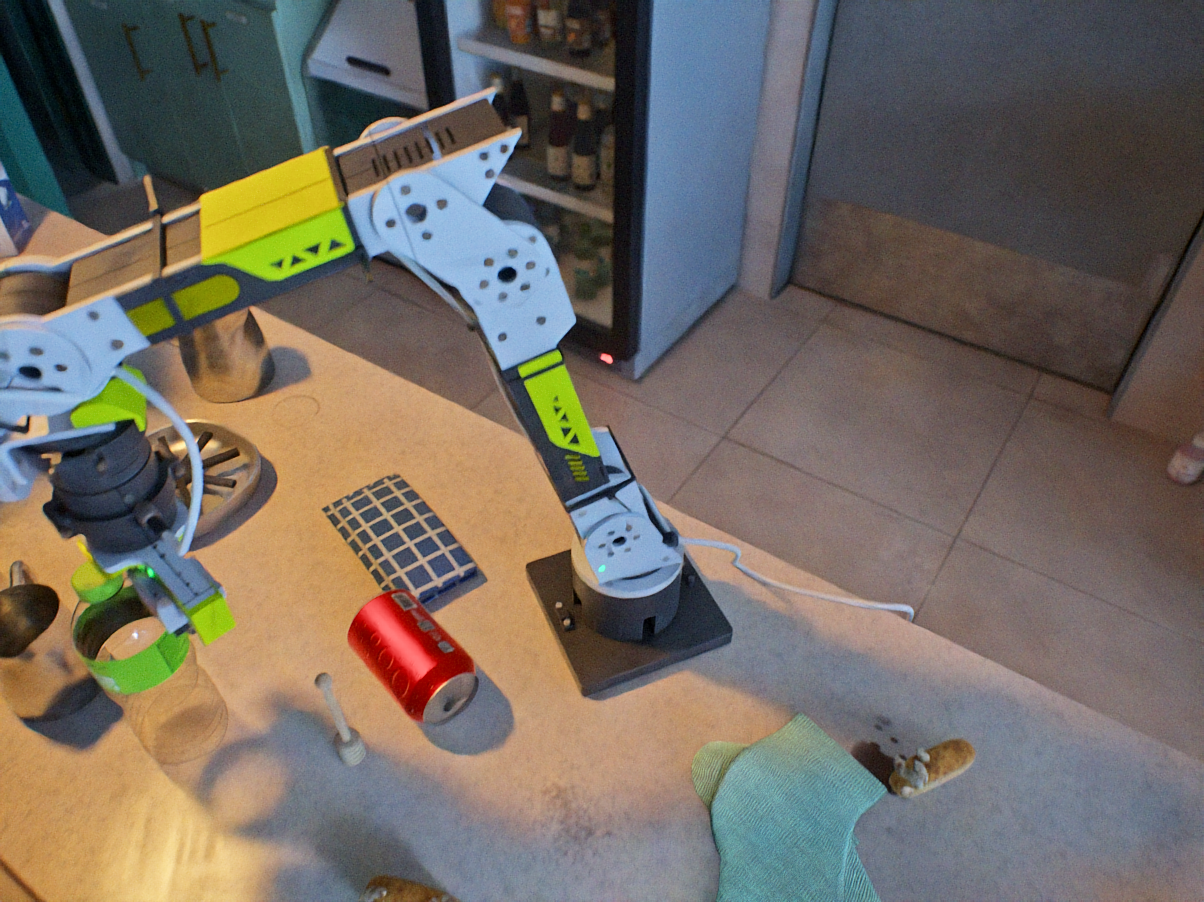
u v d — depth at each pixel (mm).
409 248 475
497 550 865
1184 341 2145
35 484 927
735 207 2541
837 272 2692
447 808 681
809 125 2433
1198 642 1862
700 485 2187
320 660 775
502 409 2387
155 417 1003
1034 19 2029
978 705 745
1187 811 681
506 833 668
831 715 738
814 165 2537
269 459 955
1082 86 2052
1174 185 2062
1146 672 1810
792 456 2260
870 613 812
